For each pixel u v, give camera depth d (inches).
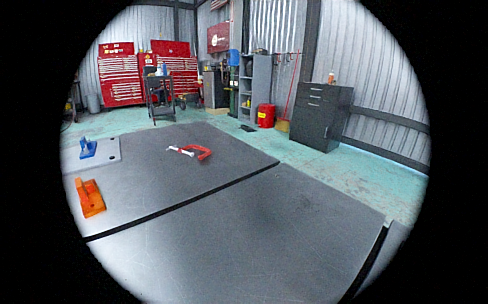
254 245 12.26
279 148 88.22
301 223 14.34
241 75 124.56
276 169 22.74
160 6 168.69
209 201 16.52
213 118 141.96
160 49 185.03
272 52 120.82
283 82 120.91
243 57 119.84
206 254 11.36
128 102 167.99
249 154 26.76
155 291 8.54
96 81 159.01
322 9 83.76
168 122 125.91
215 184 19.13
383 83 72.13
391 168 71.64
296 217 14.99
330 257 11.25
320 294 8.83
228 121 134.87
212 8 156.91
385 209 46.91
